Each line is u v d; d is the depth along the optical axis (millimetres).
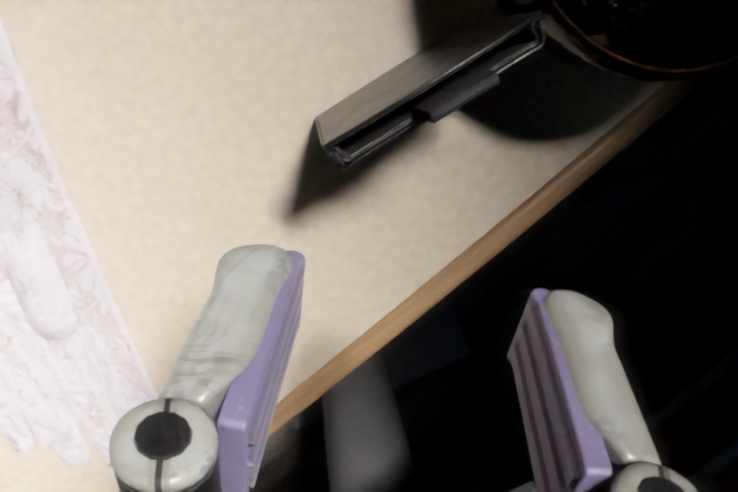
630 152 1225
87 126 230
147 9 219
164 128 234
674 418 1334
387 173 252
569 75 246
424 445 1410
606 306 1343
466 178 256
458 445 1423
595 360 80
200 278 257
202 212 248
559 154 258
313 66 234
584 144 257
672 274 1338
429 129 248
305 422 1334
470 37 183
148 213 245
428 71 167
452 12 233
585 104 251
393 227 260
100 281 250
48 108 226
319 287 265
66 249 243
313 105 239
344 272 264
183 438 59
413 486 680
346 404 830
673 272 1336
